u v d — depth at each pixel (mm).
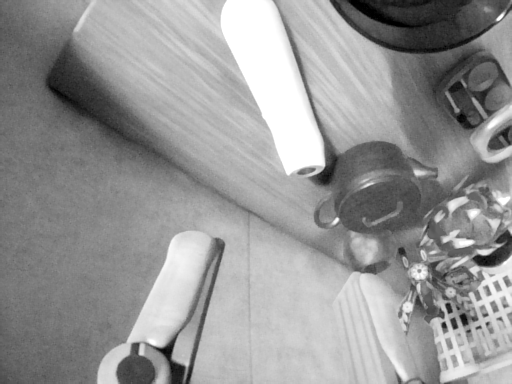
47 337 130
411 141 305
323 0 194
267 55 199
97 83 208
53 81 197
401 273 550
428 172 278
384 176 266
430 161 332
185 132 258
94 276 173
